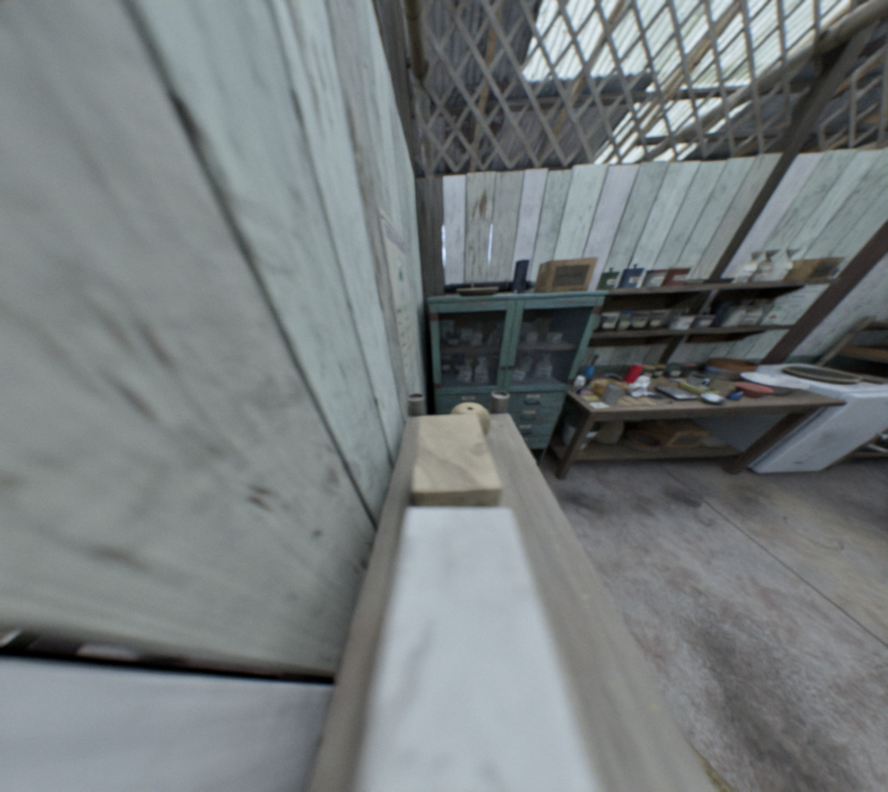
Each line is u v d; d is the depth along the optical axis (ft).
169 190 0.335
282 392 0.556
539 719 0.229
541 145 7.716
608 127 3.443
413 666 0.266
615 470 5.726
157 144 0.322
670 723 0.478
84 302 0.251
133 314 0.291
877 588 3.295
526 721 0.228
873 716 2.324
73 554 0.236
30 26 0.222
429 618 0.306
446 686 0.251
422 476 0.695
